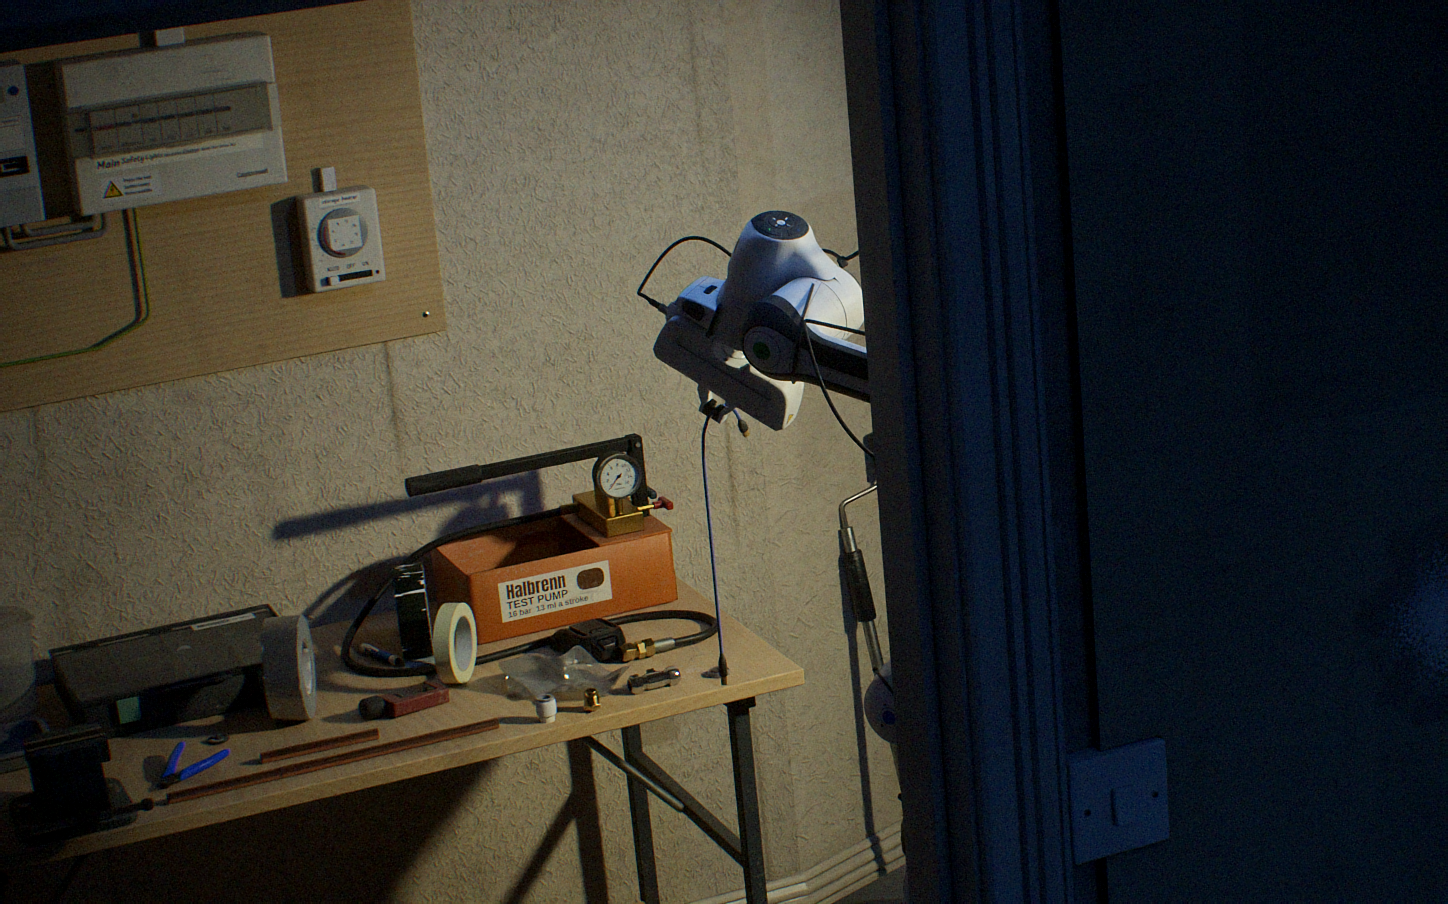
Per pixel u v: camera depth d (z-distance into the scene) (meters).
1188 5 2.092
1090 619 2.185
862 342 4.732
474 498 4.377
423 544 4.357
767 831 4.752
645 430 4.482
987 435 2.099
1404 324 2.250
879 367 2.182
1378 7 2.169
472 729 3.805
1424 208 2.232
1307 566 2.262
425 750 3.767
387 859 4.450
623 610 4.237
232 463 4.189
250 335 4.140
